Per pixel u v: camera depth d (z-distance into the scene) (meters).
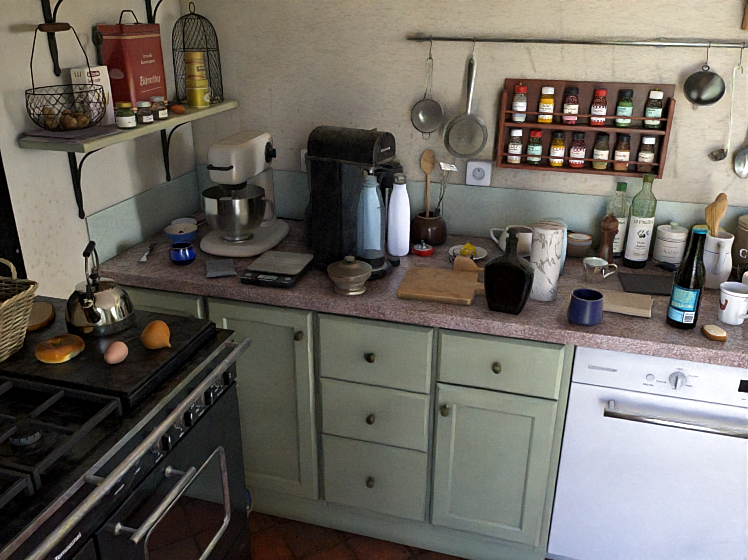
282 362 1.982
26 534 1.011
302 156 2.355
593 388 1.745
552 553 1.982
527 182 2.201
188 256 2.030
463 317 1.731
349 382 1.943
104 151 2.022
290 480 2.148
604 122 2.057
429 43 2.124
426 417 1.907
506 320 1.713
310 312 1.889
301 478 2.124
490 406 1.830
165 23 2.245
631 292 1.877
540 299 1.820
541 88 2.072
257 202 2.084
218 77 2.370
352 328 1.861
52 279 1.873
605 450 1.803
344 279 1.815
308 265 1.998
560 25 1.999
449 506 2.005
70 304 1.499
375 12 2.136
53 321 1.579
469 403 1.845
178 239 2.178
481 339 1.762
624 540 1.893
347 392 1.948
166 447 1.335
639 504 1.836
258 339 1.976
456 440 1.912
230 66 2.342
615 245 2.105
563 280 1.960
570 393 1.770
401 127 2.251
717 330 1.636
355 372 1.914
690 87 1.908
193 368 1.446
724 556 1.822
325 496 2.124
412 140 2.257
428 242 2.208
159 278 1.961
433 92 2.178
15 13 1.646
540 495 1.892
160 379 1.392
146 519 1.258
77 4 1.845
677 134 2.020
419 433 1.930
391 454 1.987
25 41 1.686
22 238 1.750
